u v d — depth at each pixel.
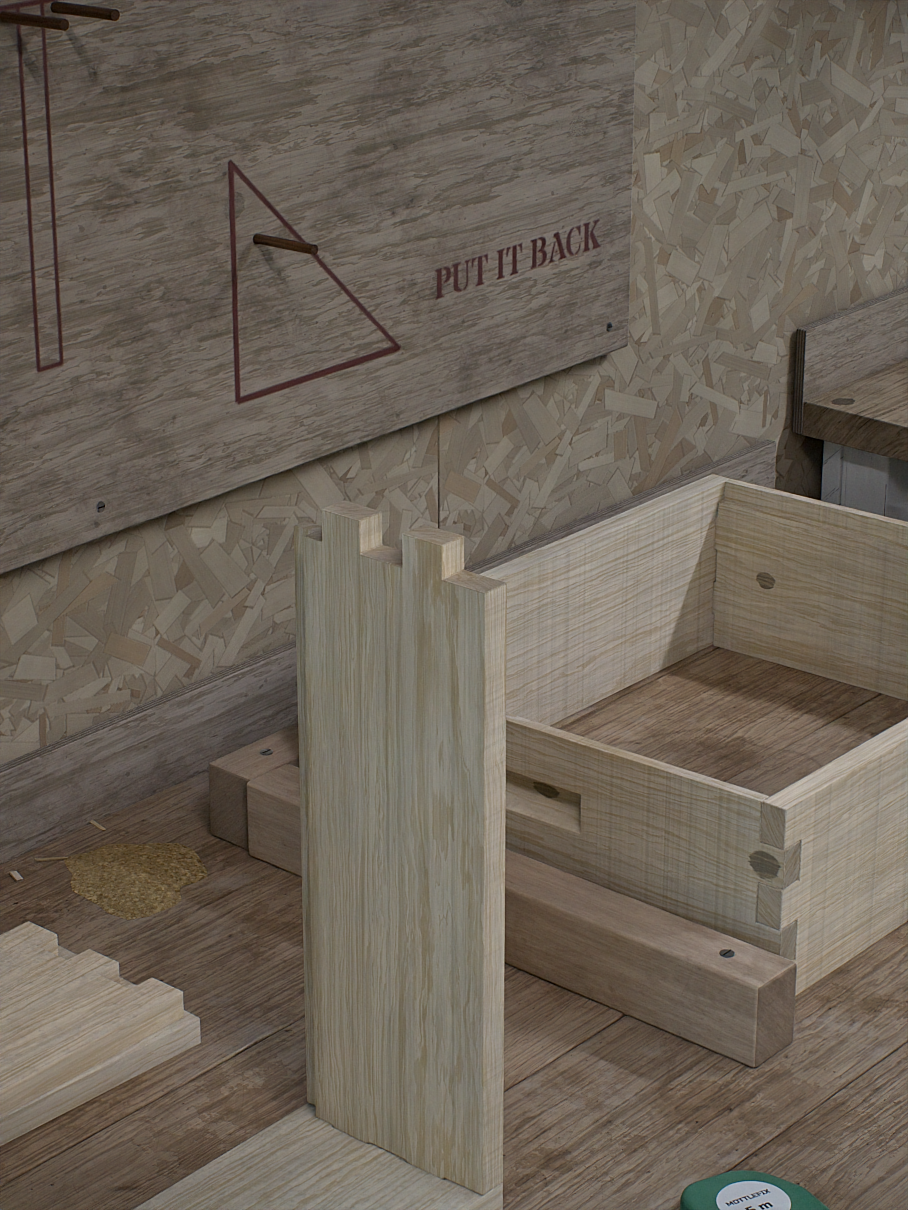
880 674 2.346
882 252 2.815
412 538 1.529
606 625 2.317
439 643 1.539
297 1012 1.877
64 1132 1.745
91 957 1.868
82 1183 1.694
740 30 2.540
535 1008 1.882
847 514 2.330
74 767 2.107
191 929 1.981
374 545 1.566
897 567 2.304
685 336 2.593
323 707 1.613
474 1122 1.634
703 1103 1.775
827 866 1.885
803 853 1.857
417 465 2.347
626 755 1.900
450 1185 1.659
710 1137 1.740
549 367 2.418
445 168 2.251
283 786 2.053
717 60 2.525
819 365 2.749
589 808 1.930
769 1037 1.814
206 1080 1.800
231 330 2.112
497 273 2.333
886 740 1.922
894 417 2.696
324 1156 1.687
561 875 1.927
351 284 2.201
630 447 2.571
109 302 2.011
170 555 2.151
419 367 2.287
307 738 1.644
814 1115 1.763
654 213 2.510
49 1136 1.741
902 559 2.299
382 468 2.314
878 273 2.819
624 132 2.416
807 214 2.696
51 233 1.954
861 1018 1.870
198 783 2.195
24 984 1.835
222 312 2.100
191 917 1.997
